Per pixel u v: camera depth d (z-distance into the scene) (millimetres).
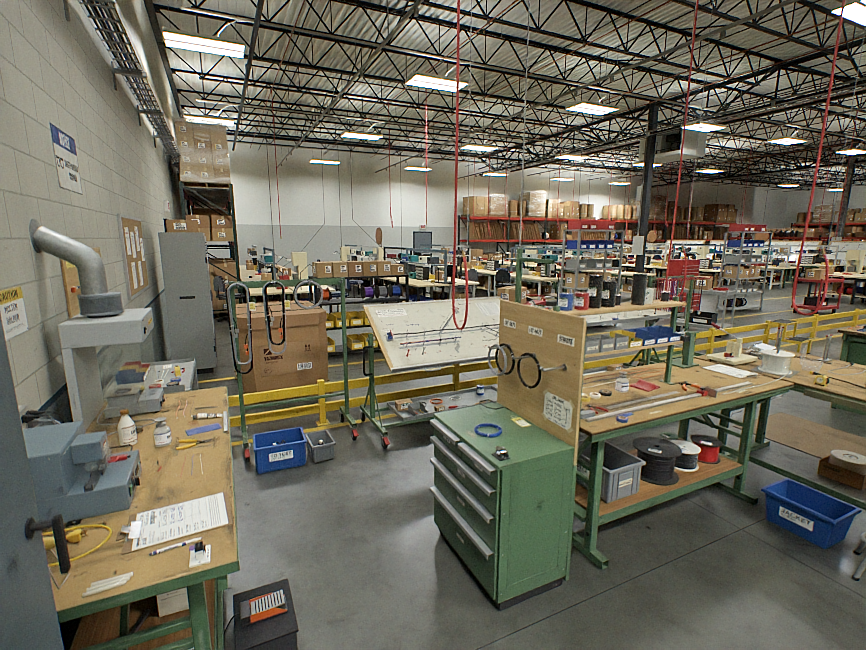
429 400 4620
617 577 2435
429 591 2338
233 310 3659
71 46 3106
